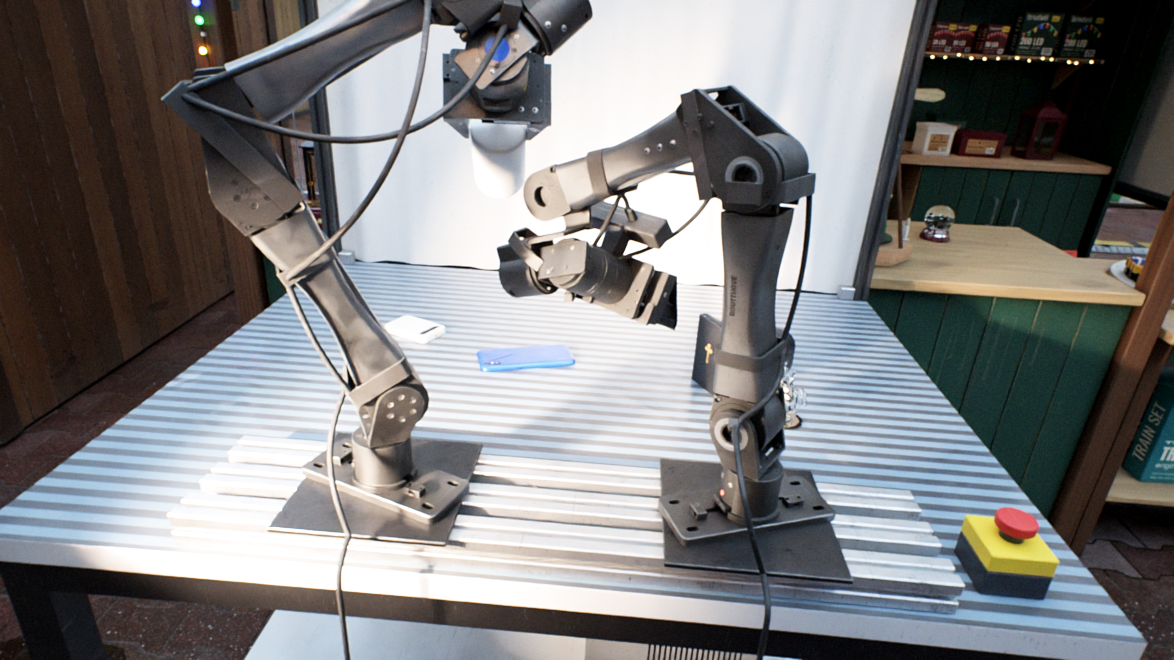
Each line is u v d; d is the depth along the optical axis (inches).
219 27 63.57
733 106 26.56
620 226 33.83
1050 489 78.43
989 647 28.90
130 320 116.51
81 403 104.67
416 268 64.63
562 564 29.56
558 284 32.48
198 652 65.96
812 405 44.54
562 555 29.24
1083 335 70.96
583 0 26.46
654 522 31.11
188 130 128.41
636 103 58.64
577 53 57.32
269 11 152.93
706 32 56.17
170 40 121.98
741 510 30.04
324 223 63.07
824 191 60.65
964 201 131.87
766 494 29.61
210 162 22.95
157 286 122.67
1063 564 32.15
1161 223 67.02
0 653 64.99
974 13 137.57
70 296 103.63
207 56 64.16
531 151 60.93
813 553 29.21
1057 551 32.95
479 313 55.62
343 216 64.61
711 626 30.10
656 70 57.48
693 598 29.05
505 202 63.39
